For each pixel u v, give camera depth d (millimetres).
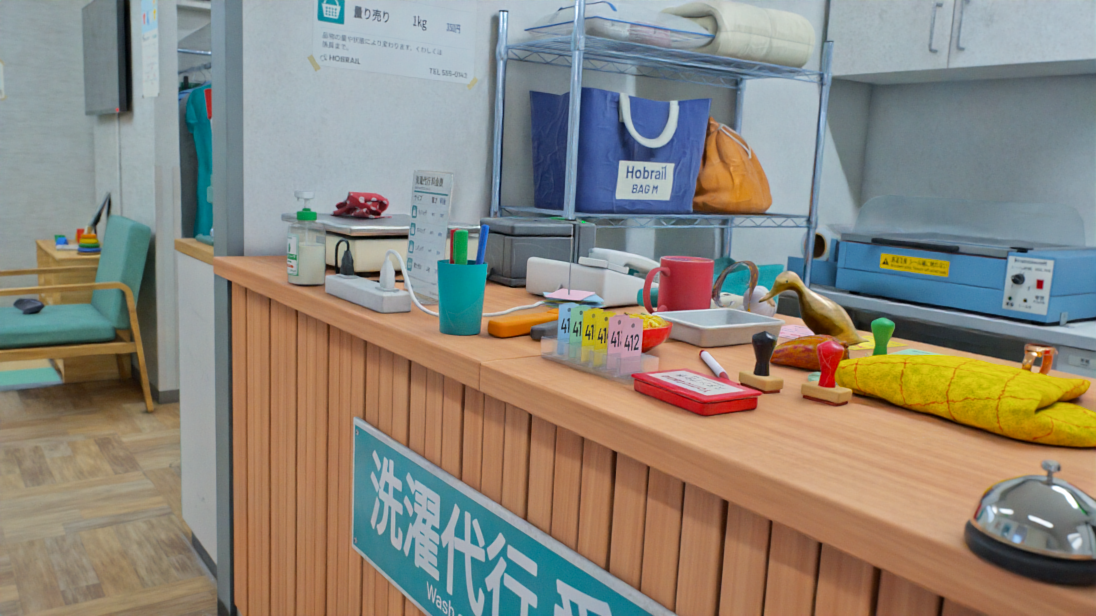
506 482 1061
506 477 1061
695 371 947
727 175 2463
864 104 3133
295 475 1674
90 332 3678
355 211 1862
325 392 1522
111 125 4539
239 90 1907
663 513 839
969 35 2518
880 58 2751
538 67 2334
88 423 3639
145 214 3994
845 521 627
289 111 1978
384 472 1323
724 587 782
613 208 2179
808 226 2535
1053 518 519
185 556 2491
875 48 2763
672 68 2599
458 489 1142
